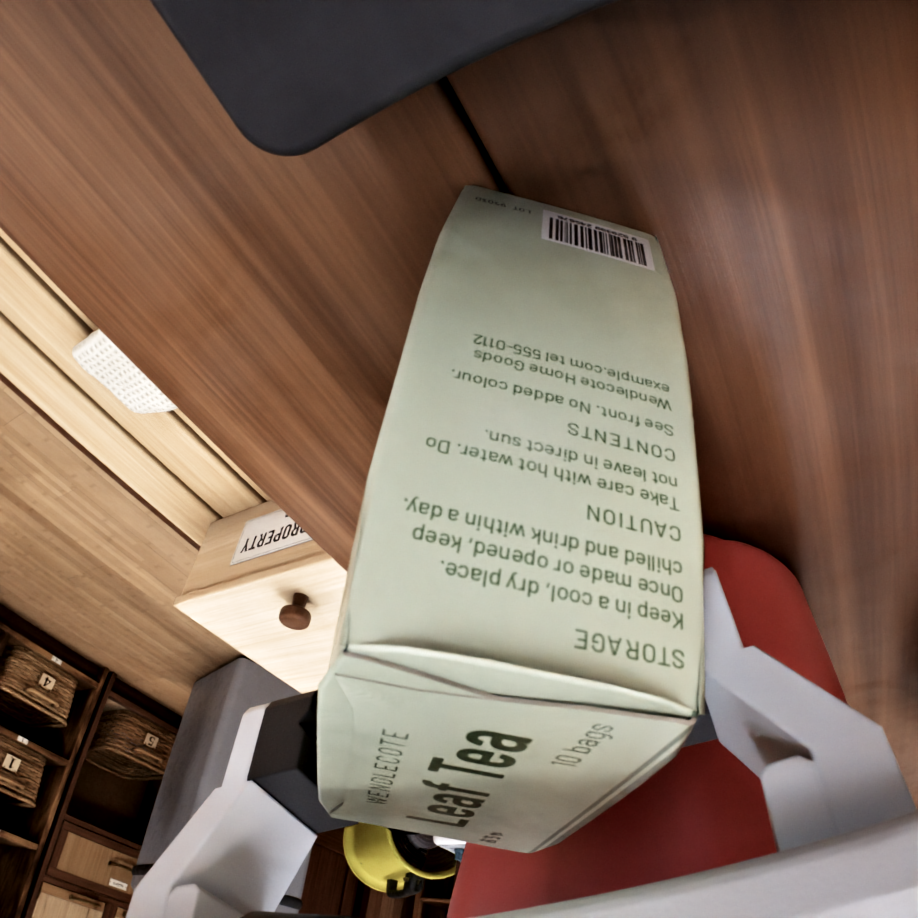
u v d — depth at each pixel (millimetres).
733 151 96
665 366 85
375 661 58
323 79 60
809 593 186
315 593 591
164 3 54
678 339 90
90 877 1929
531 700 61
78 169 107
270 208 113
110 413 584
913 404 129
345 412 151
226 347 139
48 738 2097
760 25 80
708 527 169
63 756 1995
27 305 490
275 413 153
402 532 63
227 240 118
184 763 1852
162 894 89
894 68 81
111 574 1665
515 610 62
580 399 78
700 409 139
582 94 93
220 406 153
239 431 159
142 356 143
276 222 115
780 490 155
